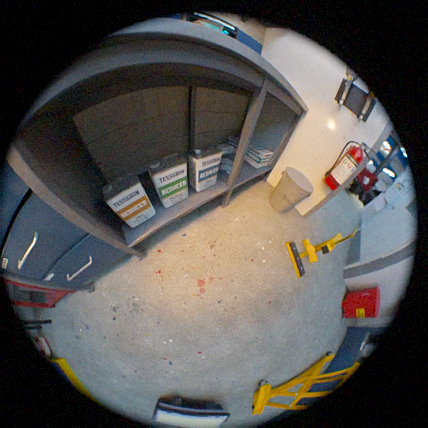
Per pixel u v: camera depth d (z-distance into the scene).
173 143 0.739
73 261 0.259
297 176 0.681
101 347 0.247
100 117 0.262
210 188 0.689
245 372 0.287
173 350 0.379
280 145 0.780
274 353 0.354
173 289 0.585
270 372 0.252
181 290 0.587
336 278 0.619
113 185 0.339
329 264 0.703
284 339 0.408
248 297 0.588
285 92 0.218
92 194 0.361
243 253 0.732
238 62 0.092
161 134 0.616
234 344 0.424
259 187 1.085
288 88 0.174
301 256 0.705
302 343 0.352
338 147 0.343
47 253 0.132
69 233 0.198
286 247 0.775
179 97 0.438
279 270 0.681
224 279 0.641
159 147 0.694
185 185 0.542
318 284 0.610
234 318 0.519
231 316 0.525
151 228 0.526
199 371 0.302
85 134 0.266
